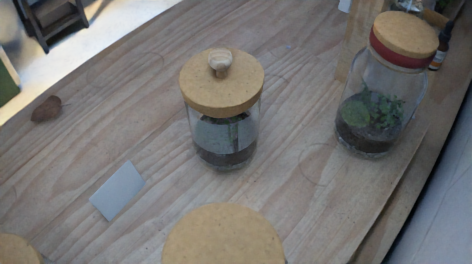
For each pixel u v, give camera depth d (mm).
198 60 375
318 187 435
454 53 640
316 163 456
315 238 394
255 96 348
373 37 341
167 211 416
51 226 421
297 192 431
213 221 233
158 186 436
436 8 699
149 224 405
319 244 389
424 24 343
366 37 457
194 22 685
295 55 587
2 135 514
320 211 415
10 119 536
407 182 461
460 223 231
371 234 417
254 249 221
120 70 601
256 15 698
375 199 423
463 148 386
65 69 1972
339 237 394
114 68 605
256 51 627
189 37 654
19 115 541
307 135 484
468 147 359
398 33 330
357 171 448
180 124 497
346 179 441
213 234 227
